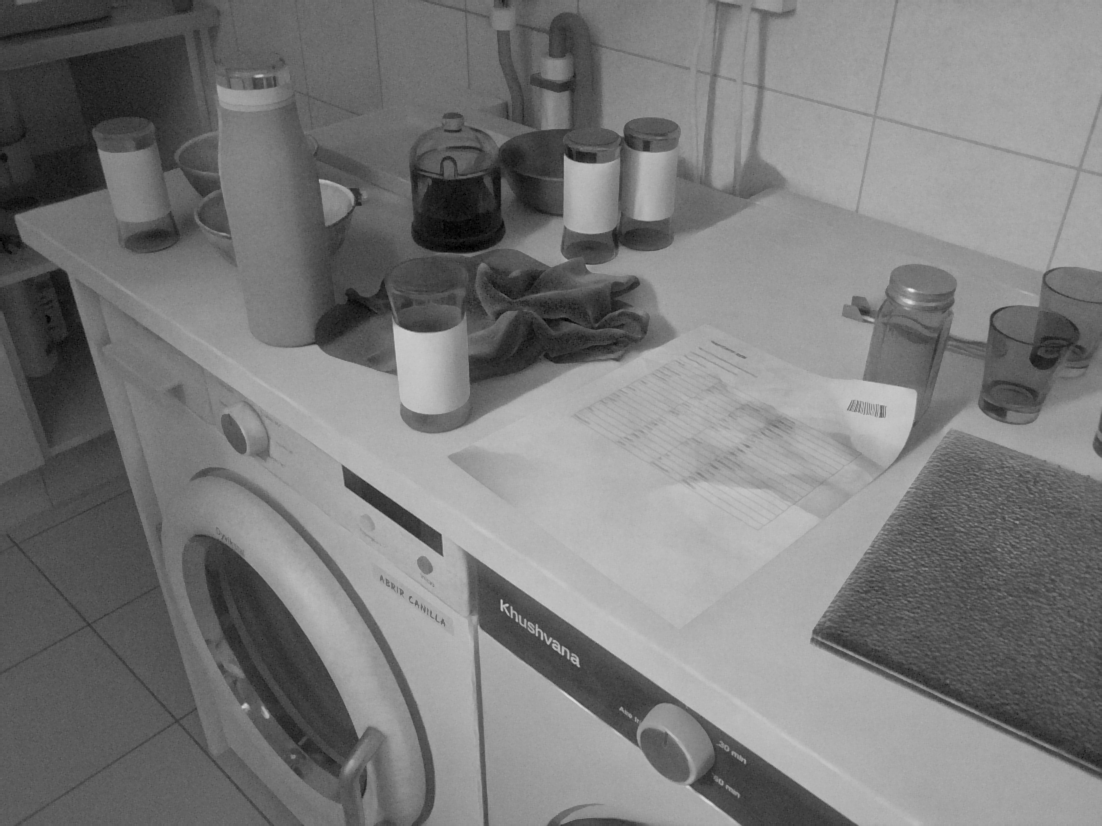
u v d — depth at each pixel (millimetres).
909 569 598
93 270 933
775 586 601
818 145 1057
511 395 766
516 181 1011
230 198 750
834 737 512
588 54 1187
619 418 741
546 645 741
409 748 975
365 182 1108
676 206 1063
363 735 949
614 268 943
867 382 729
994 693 523
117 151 901
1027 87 891
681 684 558
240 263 784
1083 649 550
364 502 852
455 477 683
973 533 626
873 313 865
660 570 610
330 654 944
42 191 2043
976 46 907
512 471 688
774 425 736
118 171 911
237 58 719
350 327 844
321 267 796
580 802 815
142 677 1681
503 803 921
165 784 1514
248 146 725
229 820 1466
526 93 1321
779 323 861
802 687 538
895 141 997
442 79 1424
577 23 1171
